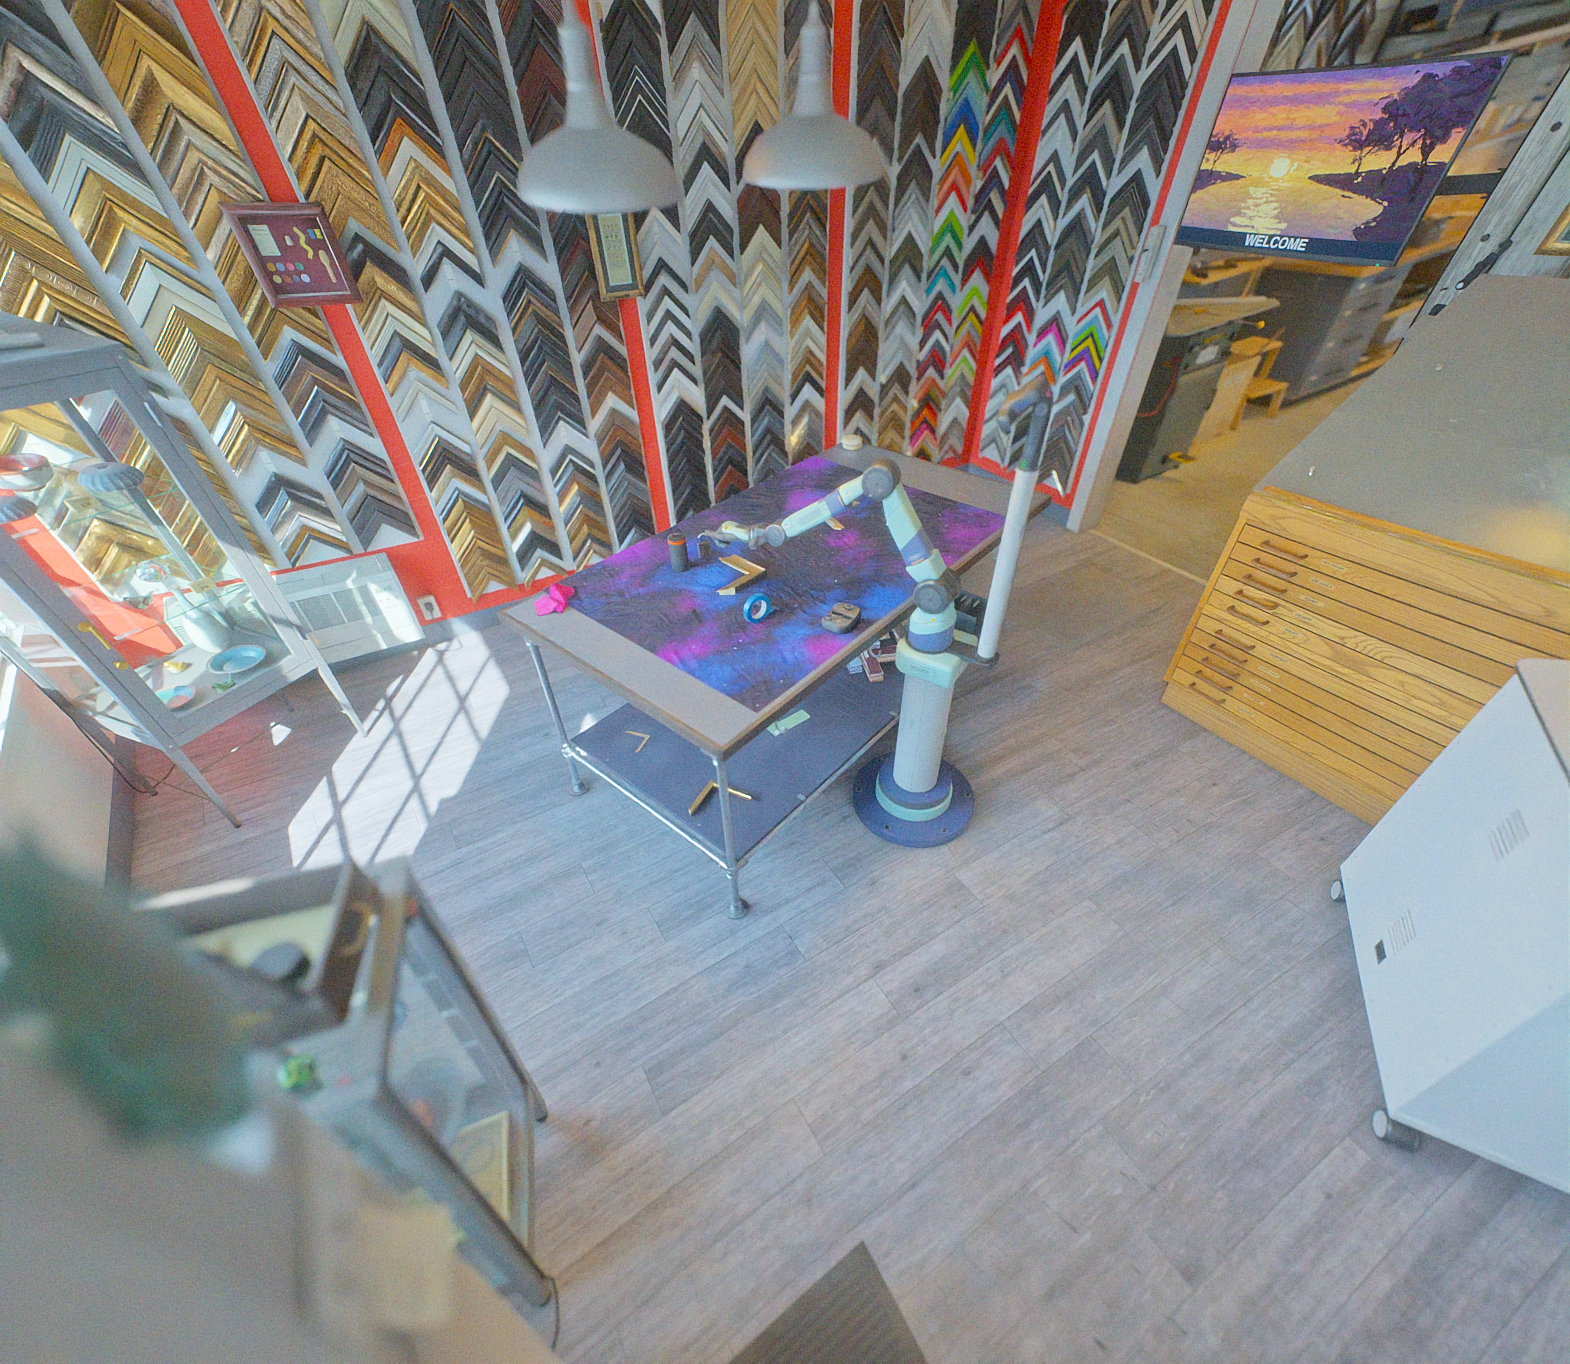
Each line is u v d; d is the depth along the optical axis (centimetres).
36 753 253.3
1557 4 567.6
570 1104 207.2
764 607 231.4
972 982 231.2
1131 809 283.8
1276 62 455.7
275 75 247.8
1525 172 262.8
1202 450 532.6
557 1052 217.5
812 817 281.7
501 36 269.4
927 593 218.5
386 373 297.9
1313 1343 174.8
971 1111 204.3
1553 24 557.4
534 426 338.1
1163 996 228.8
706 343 357.1
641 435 368.0
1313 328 545.1
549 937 245.1
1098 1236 185.6
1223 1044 218.9
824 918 248.2
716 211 328.8
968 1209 188.6
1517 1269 186.5
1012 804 285.9
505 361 316.7
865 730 280.9
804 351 387.9
